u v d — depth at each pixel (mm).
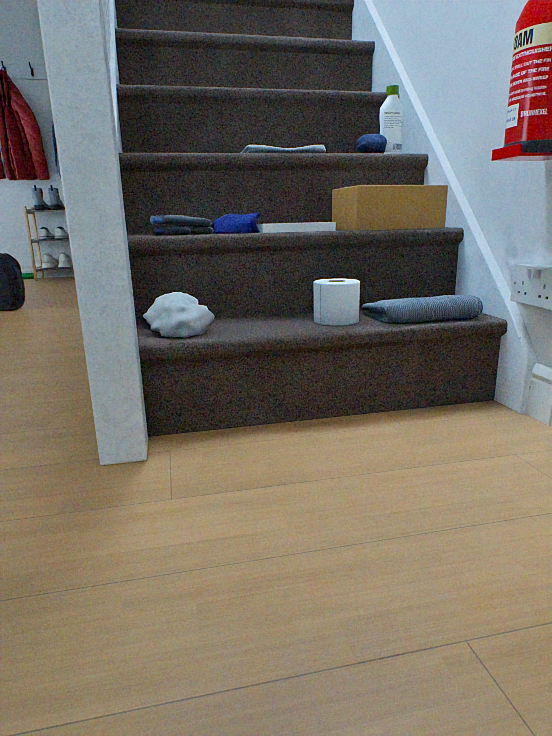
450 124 1417
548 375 1108
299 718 476
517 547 713
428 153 1488
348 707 486
